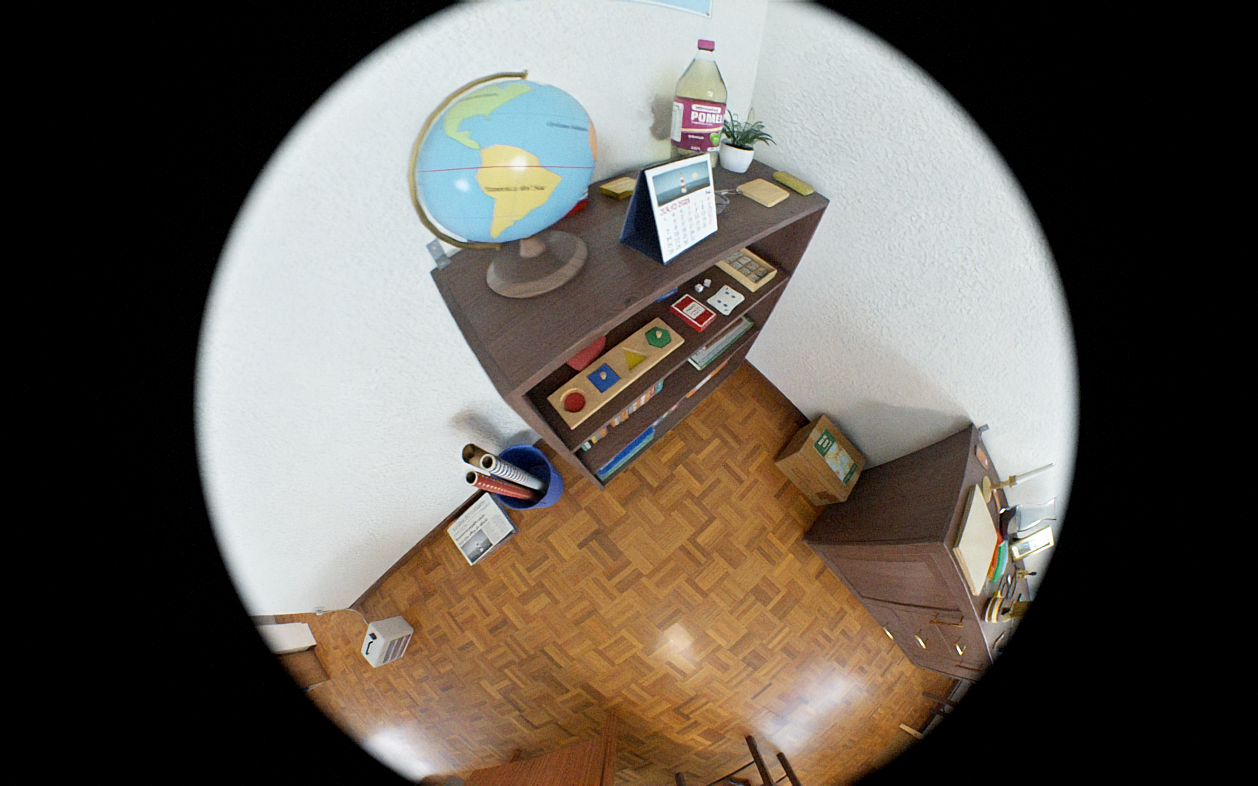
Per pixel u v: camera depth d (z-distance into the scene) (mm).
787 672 828
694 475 1236
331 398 353
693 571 1075
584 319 321
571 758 405
